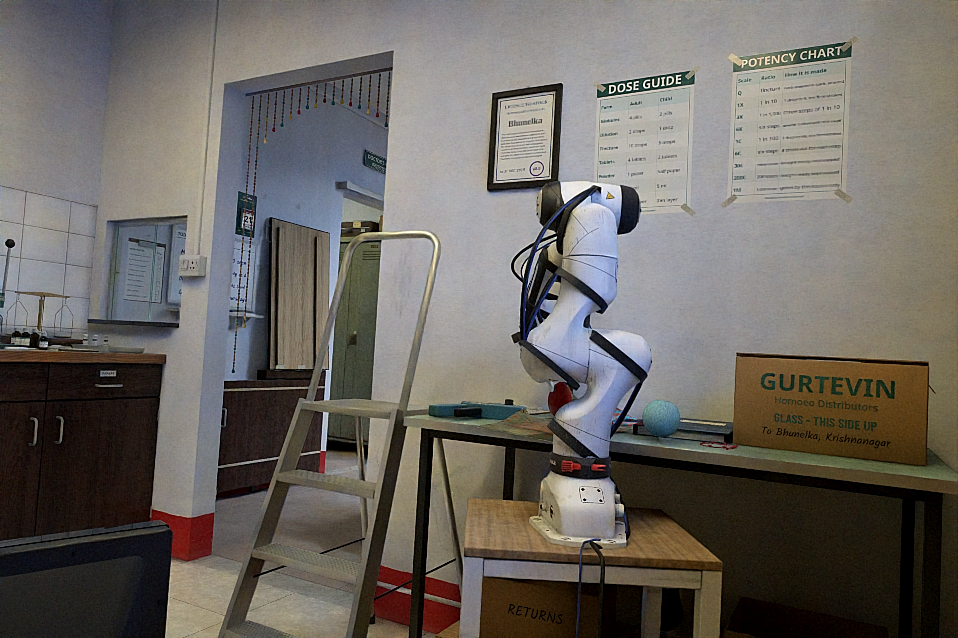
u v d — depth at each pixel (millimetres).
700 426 1627
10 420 2461
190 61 3062
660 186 2012
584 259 1308
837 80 1807
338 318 6016
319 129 4683
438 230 2373
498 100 2283
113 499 2818
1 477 2440
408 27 2494
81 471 2696
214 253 2928
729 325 1895
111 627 773
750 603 1719
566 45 2188
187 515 2874
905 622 1610
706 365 1917
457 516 2261
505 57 2292
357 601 1629
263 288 4276
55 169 3136
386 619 2367
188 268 2913
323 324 4656
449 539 2270
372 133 5202
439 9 2434
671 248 1985
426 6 2462
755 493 1835
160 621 848
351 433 5863
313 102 4623
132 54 3268
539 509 1346
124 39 3306
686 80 1997
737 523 1851
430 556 2300
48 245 3119
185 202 3014
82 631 753
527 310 1703
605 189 1406
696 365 1930
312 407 1913
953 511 1626
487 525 1293
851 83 1791
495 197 2274
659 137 2024
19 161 3000
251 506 3847
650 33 2059
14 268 2994
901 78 1737
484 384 2247
